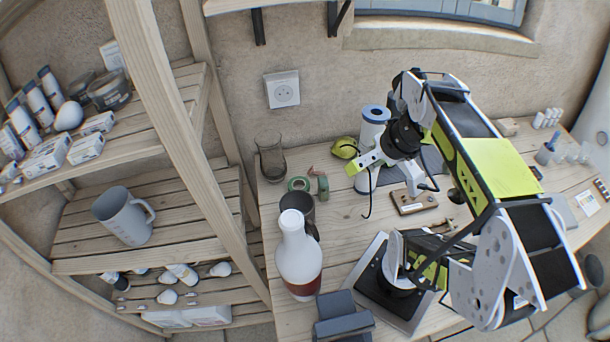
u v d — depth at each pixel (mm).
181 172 368
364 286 524
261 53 606
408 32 631
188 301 862
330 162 804
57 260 547
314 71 679
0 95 340
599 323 828
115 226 509
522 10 671
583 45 707
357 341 410
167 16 480
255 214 1020
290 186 721
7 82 352
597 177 724
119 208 594
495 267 172
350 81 733
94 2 378
